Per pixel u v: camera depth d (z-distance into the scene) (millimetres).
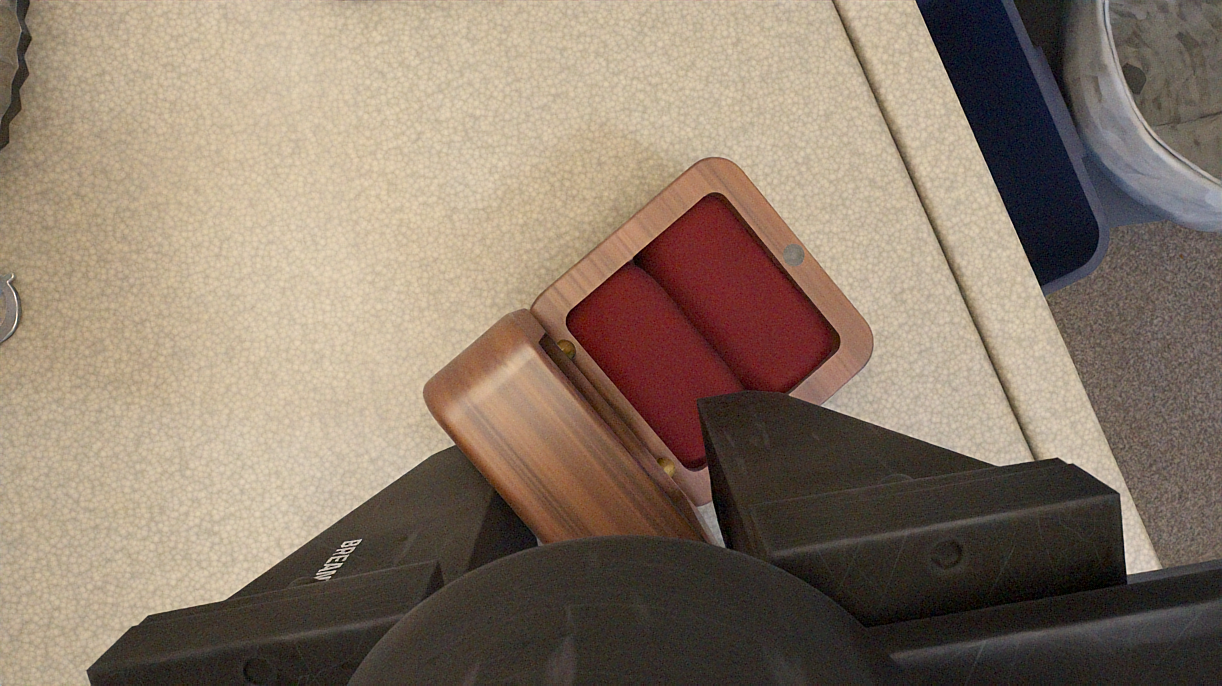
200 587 220
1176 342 1232
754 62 233
